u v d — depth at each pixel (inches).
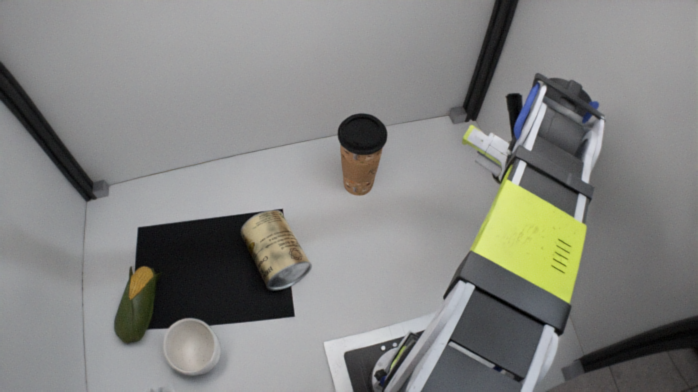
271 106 28.94
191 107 26.78
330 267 27.62
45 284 21.06
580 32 18.97
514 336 7.70
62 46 19.02
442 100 33.13
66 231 25.52
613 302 20.49
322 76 27.73
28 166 21.50
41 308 19.92
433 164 32.21
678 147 14.34
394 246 28.47
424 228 29.22
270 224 25.72
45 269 21.48
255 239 25.41
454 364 7.22
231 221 29.34
